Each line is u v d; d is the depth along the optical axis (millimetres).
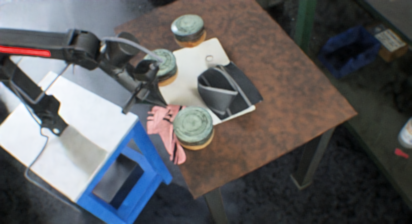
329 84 983
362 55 1425
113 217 1156
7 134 1057
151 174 1381
